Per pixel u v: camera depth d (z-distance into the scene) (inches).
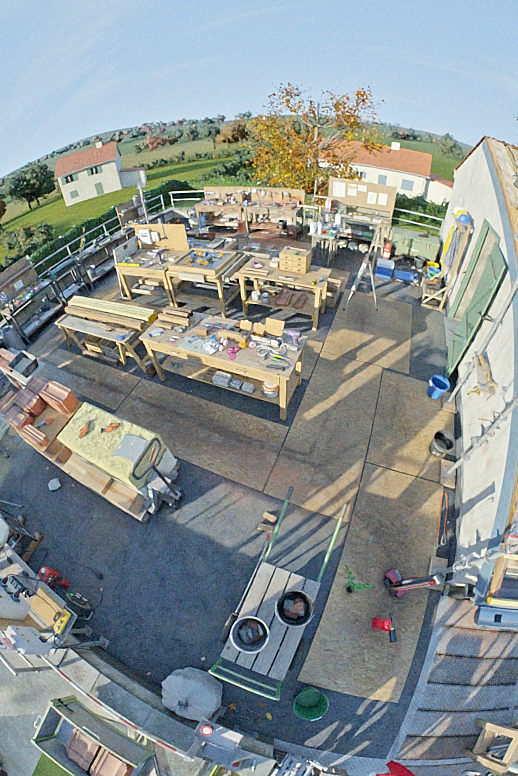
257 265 183.25
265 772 38.28
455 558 90.36
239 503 118.18
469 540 86.60
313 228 230.23
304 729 58.37
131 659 74.81
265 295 189.74
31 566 94.20
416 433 135.86
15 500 114.66
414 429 137.46
